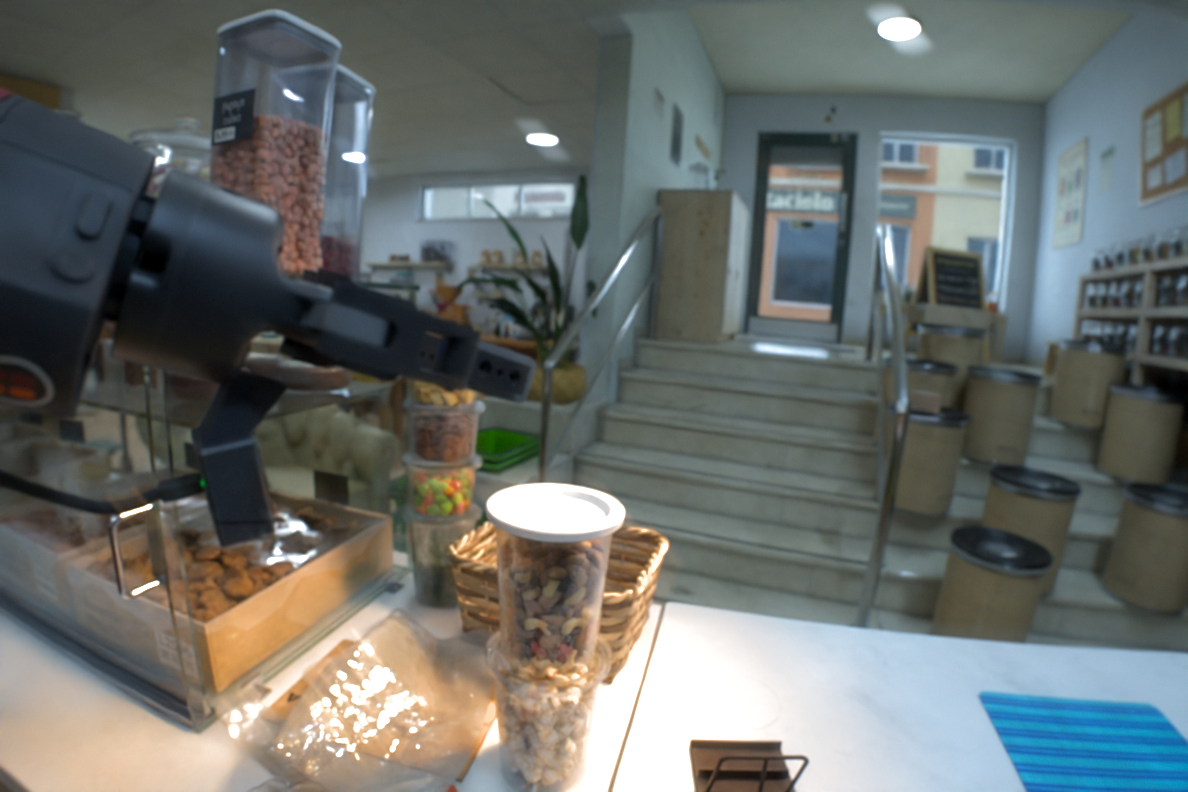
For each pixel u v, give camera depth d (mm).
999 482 1879
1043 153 4410
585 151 5494
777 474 2663
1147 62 2621
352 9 2646
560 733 468
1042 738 534
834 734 572
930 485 2109
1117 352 2247
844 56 4256
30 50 2664
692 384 3132
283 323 192
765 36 4113
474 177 6687
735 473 2644
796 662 714
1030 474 1982
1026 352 4673
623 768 522
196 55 3079
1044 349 4258
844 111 5082
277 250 191
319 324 186
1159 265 2124
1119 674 638
